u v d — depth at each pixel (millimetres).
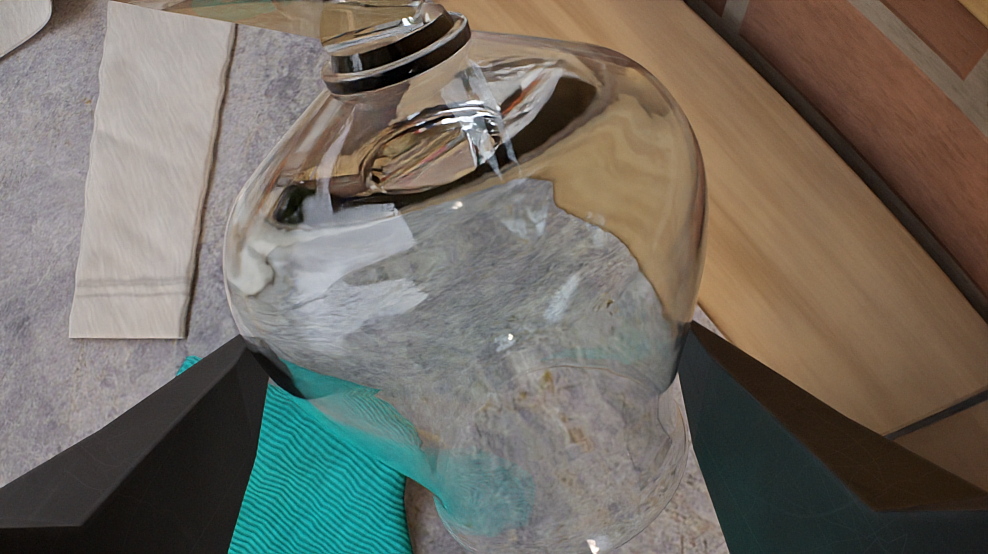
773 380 104
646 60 307
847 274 270
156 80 307
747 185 285
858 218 278
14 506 70
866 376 256
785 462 91
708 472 115
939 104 250
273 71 308
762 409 97
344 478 237
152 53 313
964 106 240
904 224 308
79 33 324
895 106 272
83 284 273
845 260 272
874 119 287
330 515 237
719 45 309
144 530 82
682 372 127
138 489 81
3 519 67
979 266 278
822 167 287
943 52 234
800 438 89
